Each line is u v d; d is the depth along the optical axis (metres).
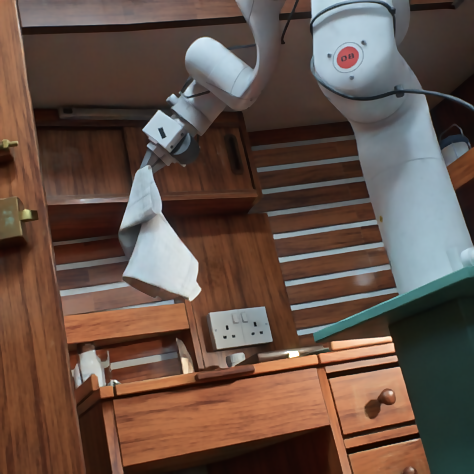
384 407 1.247
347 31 0.825
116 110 1.726
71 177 1.656
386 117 0.874
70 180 1.652
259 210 1.935
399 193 0.836
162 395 1.106
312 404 1.197
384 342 1.287
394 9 0.820
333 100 0.841
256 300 1.812
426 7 1.611
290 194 1.969
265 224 1.909
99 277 1.791
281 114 1.961
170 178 1.737
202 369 1.689
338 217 1.971
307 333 1.843
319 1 0.857
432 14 1.665
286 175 1.988
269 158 1.997
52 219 1.663
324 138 2.059
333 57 0.829
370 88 0.812
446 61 1.885
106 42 1.499
